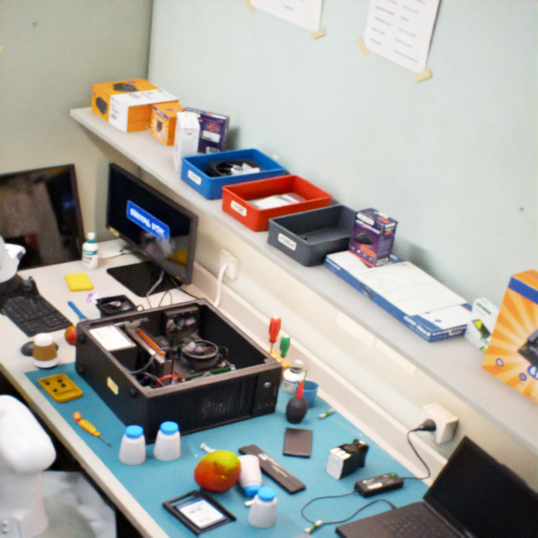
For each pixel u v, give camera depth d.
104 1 3.314
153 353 3.015
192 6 3.224
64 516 2.794
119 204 3.584
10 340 3.243
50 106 3.437
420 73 2.510
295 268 2.656
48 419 2.937
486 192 2.443
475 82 2.380
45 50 3.315
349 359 3.042
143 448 2.784
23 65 3.309
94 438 2.874
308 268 2.661
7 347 3.210
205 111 3.166
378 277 2.579
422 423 2.737
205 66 3.252
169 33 3.370
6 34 3.222
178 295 3.544
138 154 3.170
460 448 2.645
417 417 2.858
